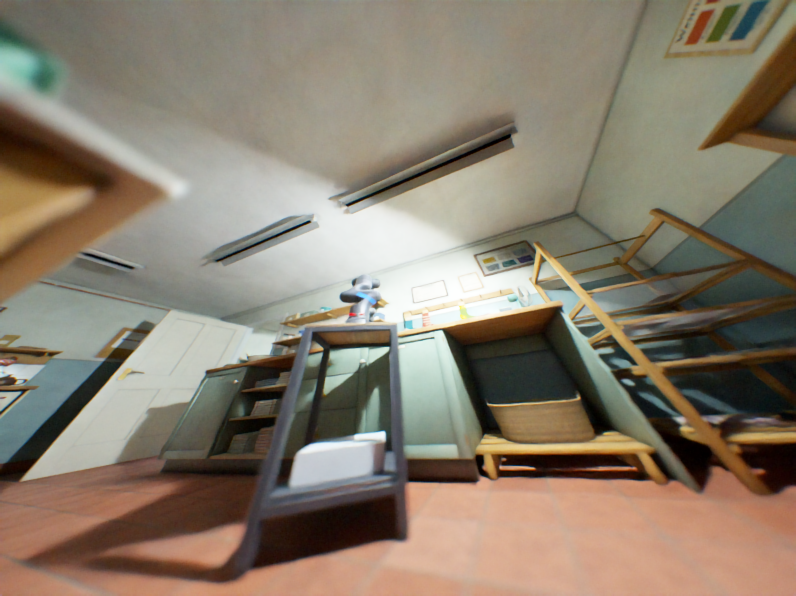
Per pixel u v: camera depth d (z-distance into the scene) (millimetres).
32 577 504
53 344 2269
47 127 215
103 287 2644
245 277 2715
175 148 1354
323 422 1128
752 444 908
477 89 1218
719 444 621
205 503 836
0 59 236
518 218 2183
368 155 1494
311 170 1555
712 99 906
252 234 2066
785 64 655
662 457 677
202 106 1181
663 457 671
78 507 924
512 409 978
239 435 1382
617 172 1494
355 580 408
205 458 1276
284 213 1877
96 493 1092
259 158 1450
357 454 649
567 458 949
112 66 1021
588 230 1967
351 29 983
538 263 1448
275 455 575
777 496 540
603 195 1703
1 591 469
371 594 376
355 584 399
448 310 2013
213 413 1501
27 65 254
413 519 595
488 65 1132
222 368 1766
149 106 1162
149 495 987
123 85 1082
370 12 944
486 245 2362
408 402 1028
